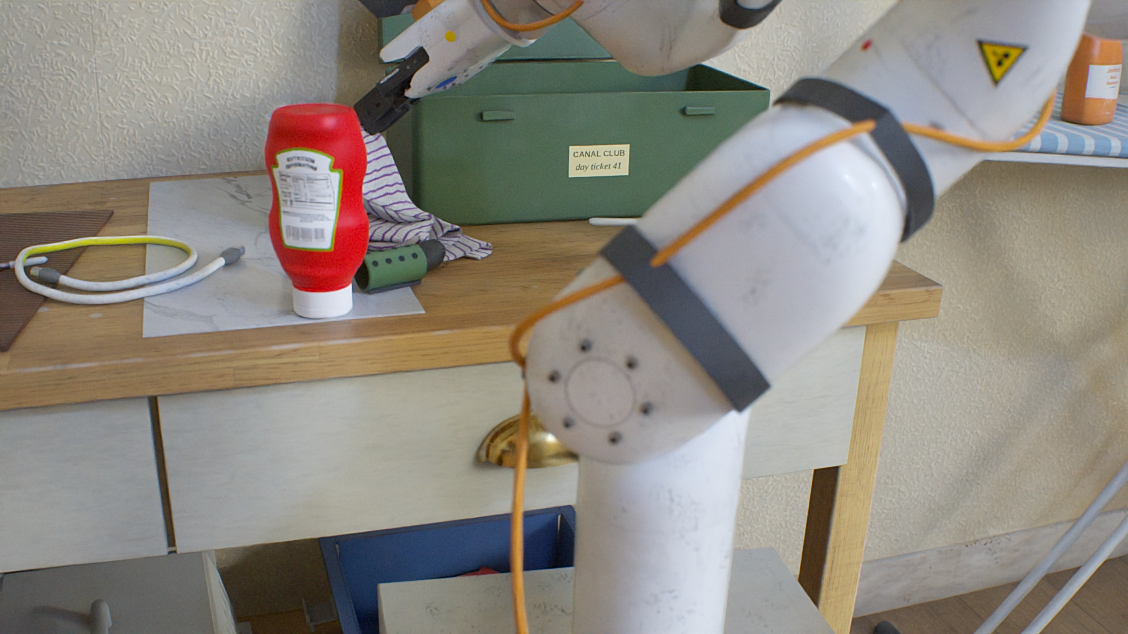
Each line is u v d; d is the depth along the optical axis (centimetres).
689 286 49.0
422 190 107.1
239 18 126.3
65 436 79.8
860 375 99.6
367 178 98.6
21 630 120.0
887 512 180.5
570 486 93.2
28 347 79.7
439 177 106.9
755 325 48.9
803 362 95.4
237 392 82.3
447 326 84.7
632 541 63.3
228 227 108.1
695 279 49.2
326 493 87.3
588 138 108.8
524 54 129.9
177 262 97.9
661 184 112.3
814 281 47.3
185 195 119.4
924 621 183.4
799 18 145.3
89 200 118.1
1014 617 183.8
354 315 86.2
